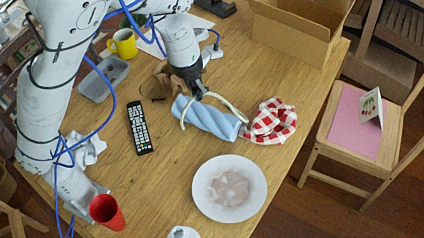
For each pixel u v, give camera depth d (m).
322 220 1.511
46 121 0.412
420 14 1.819
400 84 1.761
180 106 0.927
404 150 1.729
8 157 1.532
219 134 0.902
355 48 1.942
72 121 0.992
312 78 1.077
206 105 0.938
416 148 0.993
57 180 0.627
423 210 1.474
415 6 1.367
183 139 0.941
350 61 1.925
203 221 0.789
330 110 1.363
